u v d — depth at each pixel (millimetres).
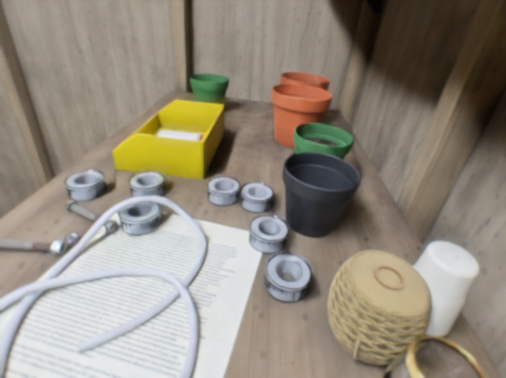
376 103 777
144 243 348
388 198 498
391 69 705
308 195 341
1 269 297
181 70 903
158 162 471
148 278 306
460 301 265
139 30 898
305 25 871
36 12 884
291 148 635
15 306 265
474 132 386
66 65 963
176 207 379
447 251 270
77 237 333
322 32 878
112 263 317
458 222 413
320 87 712
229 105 853
